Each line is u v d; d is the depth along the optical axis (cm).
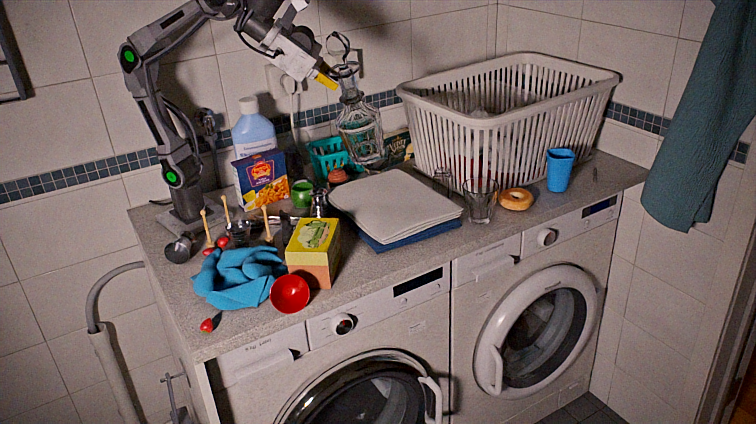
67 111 137.0
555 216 143.4
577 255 167.0
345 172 155.1
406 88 157.7
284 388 128.2
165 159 134.9
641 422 189.2
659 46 144.8
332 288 118.7
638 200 164.1
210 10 113.8
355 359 133.4
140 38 121.3
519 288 156.0
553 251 160.1
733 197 139.7
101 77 137.9
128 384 175.0
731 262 144.7
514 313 154.4
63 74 133.5
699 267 153.5
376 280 120.5
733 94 129.3
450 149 144.8
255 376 118.5
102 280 155.4
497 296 155.1
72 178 143.5
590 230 165.4
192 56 146.7
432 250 128.9
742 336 157.7
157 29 120.6
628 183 154.2
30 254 145.5
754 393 202.3
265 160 146.3
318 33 161.7
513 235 147.7
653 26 144.6
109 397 173.4
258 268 117.9
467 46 190.3
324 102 171.3
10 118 131.6
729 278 146.5
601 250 172.5
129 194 152.4
